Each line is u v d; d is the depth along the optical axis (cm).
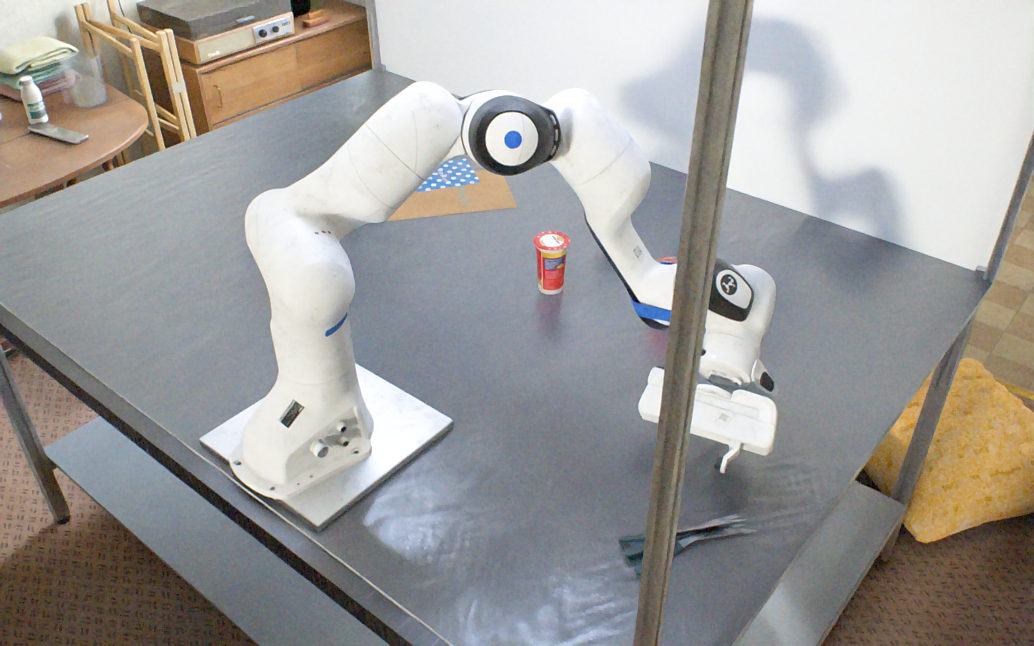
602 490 137.9
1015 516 241.6
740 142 207.7
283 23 330.4
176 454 144.3
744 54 55.1
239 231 198.3
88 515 245.6
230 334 168.8
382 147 119.8
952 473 239.4
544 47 231.1
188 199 209.5
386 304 176.6
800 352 165.2
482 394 155.4
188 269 186.2
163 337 168.0
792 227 200.7
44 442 267.8
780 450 145.1
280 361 133.4
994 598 225.3
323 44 350.4
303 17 353.8
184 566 204.0
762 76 196.9
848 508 218.5
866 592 226.9
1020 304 325.9
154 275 184.3
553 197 211.5
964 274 186.0
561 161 126.4
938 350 165.9
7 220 201.7
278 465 134.1
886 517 216.4
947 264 188.9
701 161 59.0
